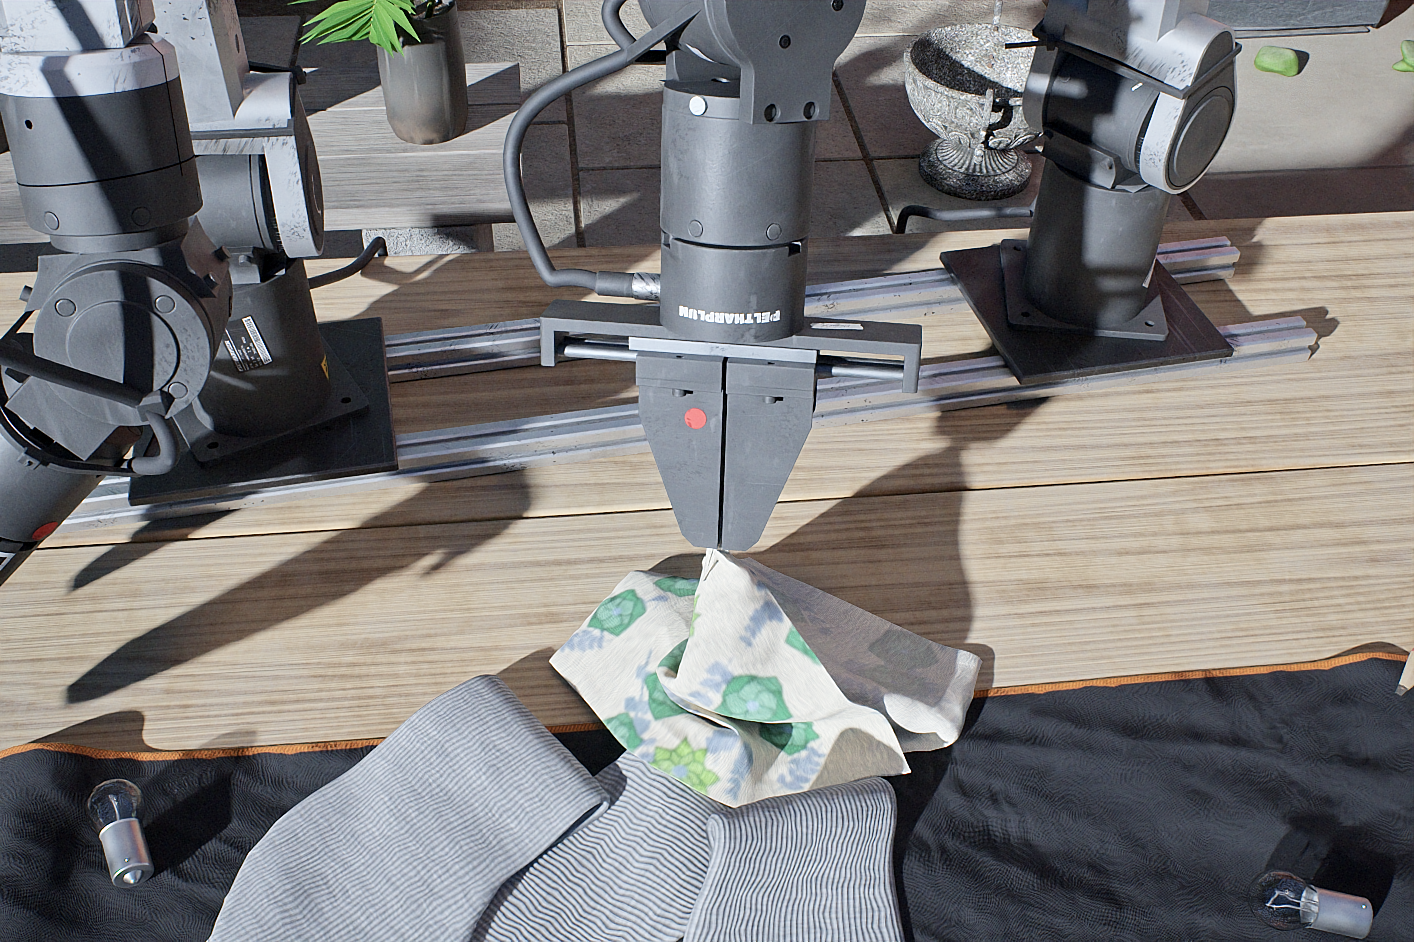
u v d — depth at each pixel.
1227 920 0.552
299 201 0.633
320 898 0.542
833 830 0.546
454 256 0.892
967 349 0.830
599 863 0.559
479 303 0.854
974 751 0.610
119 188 0.466
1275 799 0.595
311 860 0.554
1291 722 0.626
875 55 3.061
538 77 2.947
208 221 0.634
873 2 3.268
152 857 0.562
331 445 0.713
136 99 0.460
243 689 0.628
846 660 0.629
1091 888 0.561
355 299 0.855
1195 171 0.733
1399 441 0.775
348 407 0.730
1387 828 0.586
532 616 0.665
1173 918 0.552
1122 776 0.602
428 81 1.762
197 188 0.495
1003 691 0.636
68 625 0.654
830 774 0.590
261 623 0.658
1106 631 0.666
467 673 0.638
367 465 0.702
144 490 0.685
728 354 0.551
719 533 0.587
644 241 2.484
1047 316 0.804
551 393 0.791
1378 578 0.696
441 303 0.853
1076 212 0.758
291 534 0.703
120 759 0.594
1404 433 0.781
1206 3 0.692
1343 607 0.681
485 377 0.800
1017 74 2.680
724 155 0.504
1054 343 0.792
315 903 0.540
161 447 0.502
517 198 0.554
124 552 0.690
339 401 0.733
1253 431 0.779
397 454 0.718
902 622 0.667
